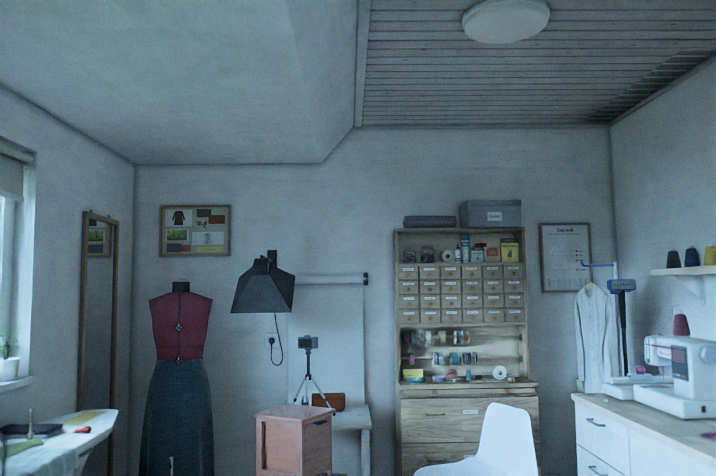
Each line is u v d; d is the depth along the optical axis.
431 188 3.868
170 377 3.272
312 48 2.177
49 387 2.710
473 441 3.373
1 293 2.489
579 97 3.382
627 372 3.166
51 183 2.749
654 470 2.187
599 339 3.154
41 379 2.640
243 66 2.195
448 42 2.609
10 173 2.485
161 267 3.779
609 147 3.922
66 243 2.888
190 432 3.253
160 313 3.311
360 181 3.862
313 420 2.817
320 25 2.078
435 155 3.890
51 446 2.055
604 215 3.877
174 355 3.301
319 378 3.706
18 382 2.403
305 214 3.833
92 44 1.985
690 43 2.654
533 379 3.765
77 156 3.016
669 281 3.218
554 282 3.820
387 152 3.884
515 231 3.738
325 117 3.085
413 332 3.678
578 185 3.892
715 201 2.808
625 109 3.620
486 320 3.597
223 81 2.347
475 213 3.592
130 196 3.746
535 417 3.393
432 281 3.612
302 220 3.829
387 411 3.725
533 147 3.910
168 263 3.783
